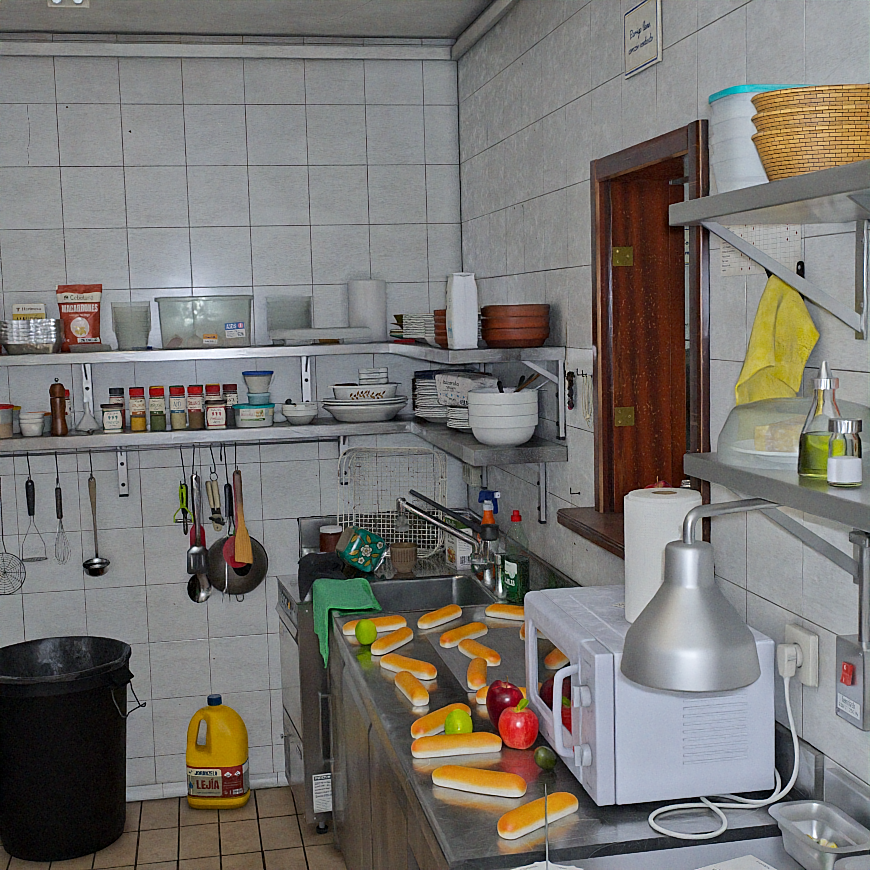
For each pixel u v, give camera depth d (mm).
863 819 1776
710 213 1609
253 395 3991
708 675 1508
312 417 4022
